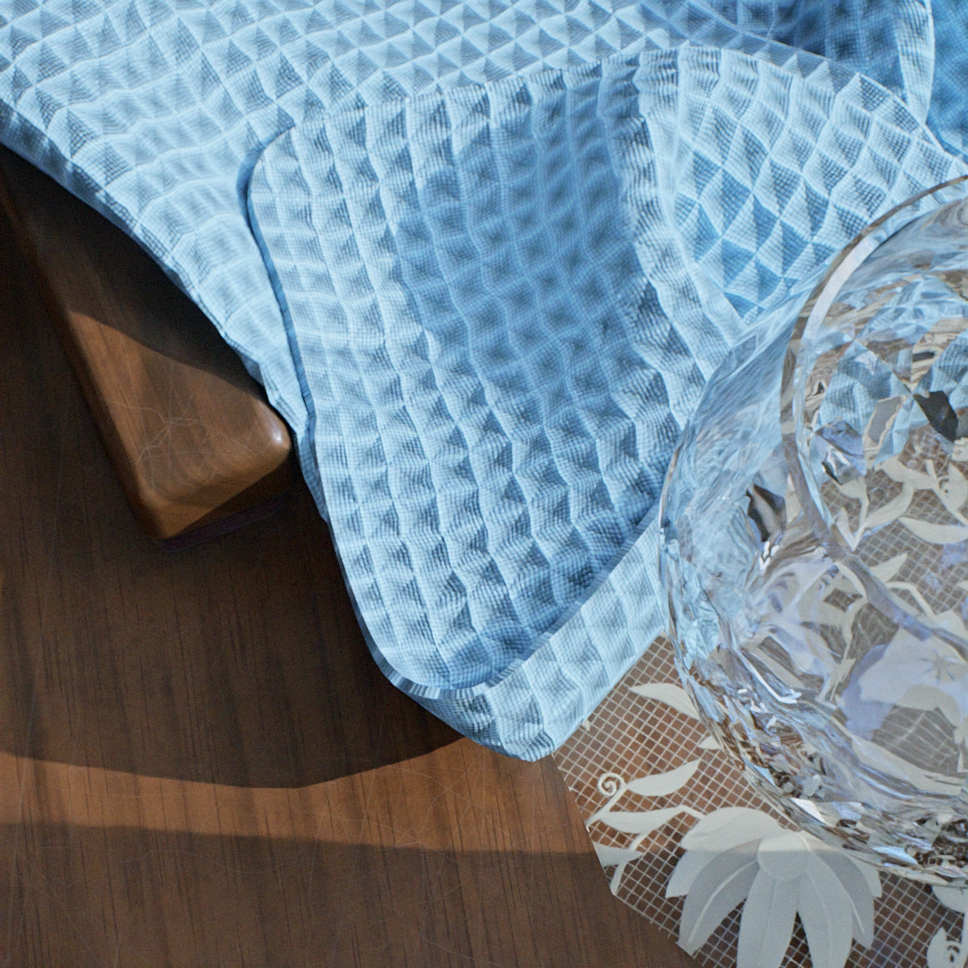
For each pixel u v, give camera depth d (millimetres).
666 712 407
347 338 405
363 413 400
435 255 415
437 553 387
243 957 396
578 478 389
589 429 392
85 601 418
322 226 414
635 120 399
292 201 413
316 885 400
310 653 414
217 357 395
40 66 397
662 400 389
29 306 438
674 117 400
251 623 416
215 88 416
